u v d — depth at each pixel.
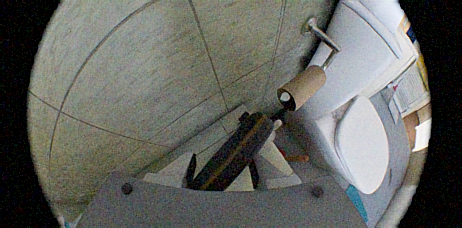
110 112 0.092
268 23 0.123
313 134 0.483
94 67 0.052
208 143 0.268
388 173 0.440
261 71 0.216
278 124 0.445
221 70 0.154
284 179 0.067
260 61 0.187
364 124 0.317
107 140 0.112
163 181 0.061
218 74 0.158
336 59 0.194
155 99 0.125
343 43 0.154
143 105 0.119
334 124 0.389
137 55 0.074
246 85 0.228
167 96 0.134
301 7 0.116
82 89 0.052
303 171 0.698
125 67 0.074
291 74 0.331
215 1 0.073
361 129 0.314
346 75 0.190
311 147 0.619
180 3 0.061
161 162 0.264
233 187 0.232
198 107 0.195
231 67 0.161
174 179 0.064
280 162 0.237
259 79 0.239
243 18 0.102
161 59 0.093
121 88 0.085
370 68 0.121
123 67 0.073
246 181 0.233
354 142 0.307
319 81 0.178
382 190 0.404
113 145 0.127
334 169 0.431
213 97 0.197
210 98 0.194
